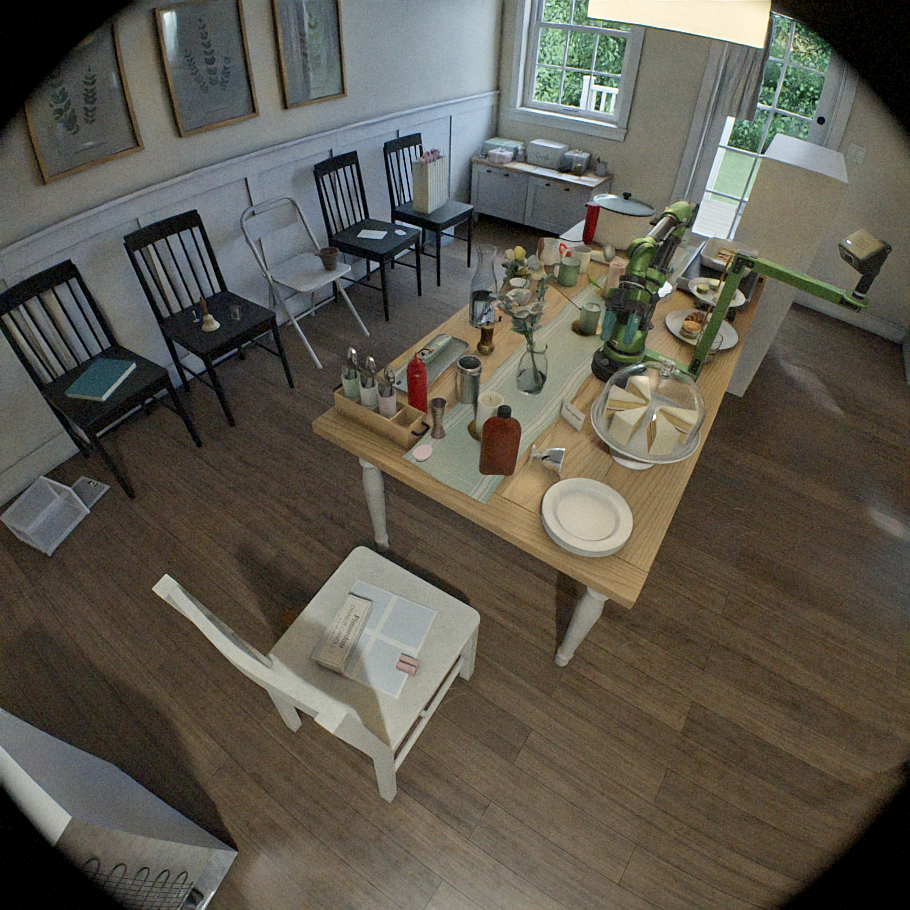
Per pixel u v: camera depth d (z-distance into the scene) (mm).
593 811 1334
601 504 1145
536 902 1172
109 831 696
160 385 1992
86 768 1022
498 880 1211
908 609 1768
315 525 2014
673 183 3536
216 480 2165
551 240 2049
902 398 2753
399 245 2876
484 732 1490
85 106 1616
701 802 1341
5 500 2021
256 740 1444
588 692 1580
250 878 1183
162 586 783
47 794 622
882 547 1984
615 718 1521
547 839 1284
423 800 1351
